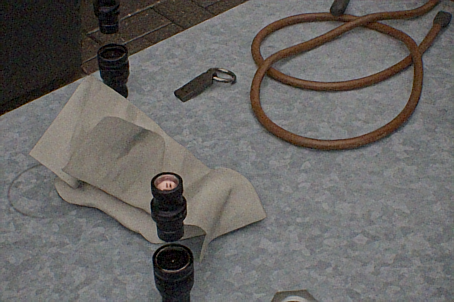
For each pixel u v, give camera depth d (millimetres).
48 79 2064
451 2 807
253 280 554
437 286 547
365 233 583
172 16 2341
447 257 566
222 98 701
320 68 730
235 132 668
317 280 553
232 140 660
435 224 589
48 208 607
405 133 663
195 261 567
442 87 707
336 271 558
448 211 598
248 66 734
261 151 650
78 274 560
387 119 676
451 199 607
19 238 586
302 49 742
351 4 807
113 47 687
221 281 554
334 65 733
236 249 575
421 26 777
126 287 551
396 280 552
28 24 1937
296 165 637
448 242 576
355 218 594
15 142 663
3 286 554
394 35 754
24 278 559
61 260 570
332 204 605
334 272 558
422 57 740
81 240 583
